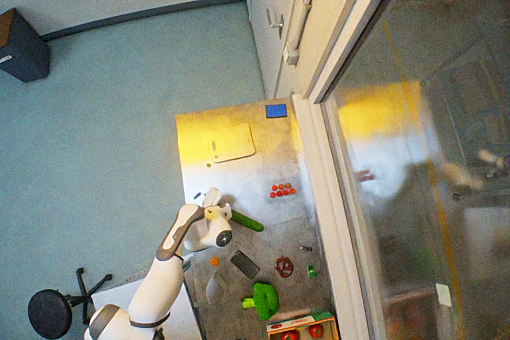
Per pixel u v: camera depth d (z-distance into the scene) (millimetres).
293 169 1310
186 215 890
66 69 2354
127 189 2169
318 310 1196
